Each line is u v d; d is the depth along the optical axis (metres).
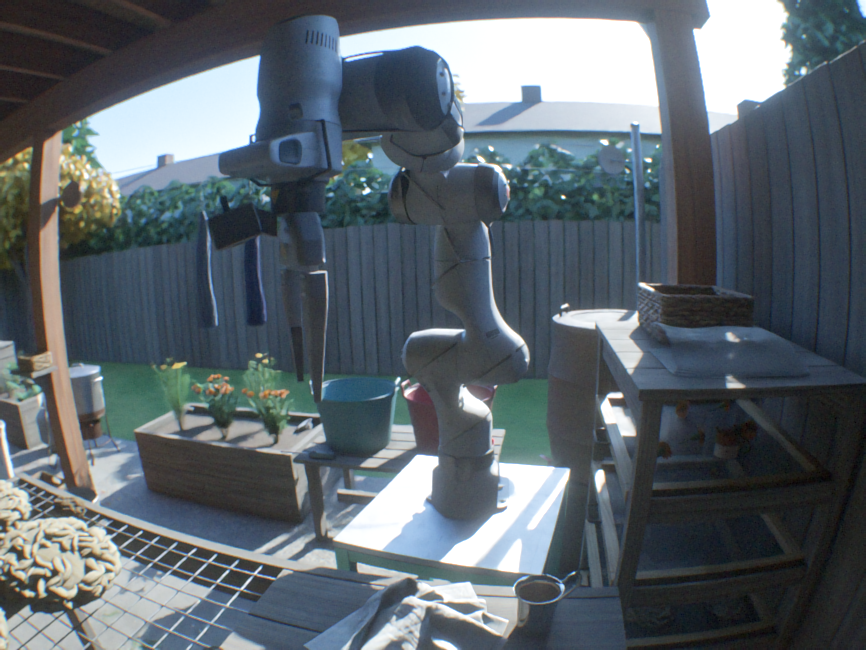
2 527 0.639
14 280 6.059
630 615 0.955
